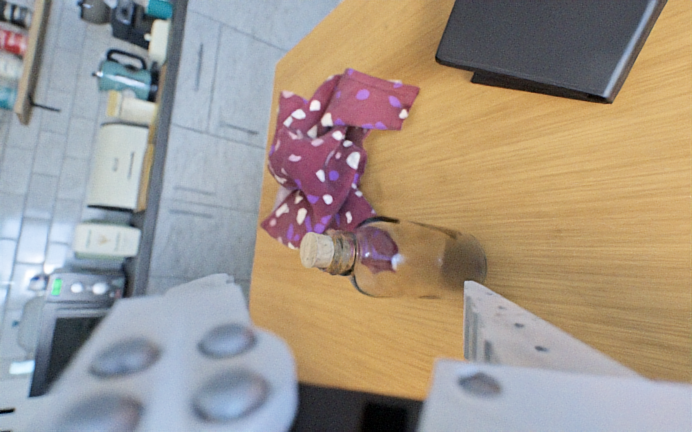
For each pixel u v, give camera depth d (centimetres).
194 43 153.4
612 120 15.9
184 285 9.9
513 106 19.9
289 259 38.9
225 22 161.5
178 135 147.9
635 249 14.6
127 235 139.7
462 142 22.3
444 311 21.7
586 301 15.8
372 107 27.2
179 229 146.2
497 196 19.9
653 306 13.9
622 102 15.7
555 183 17.5
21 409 159.7
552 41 15.9
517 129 19.5
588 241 16.0
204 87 154.8
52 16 172.6
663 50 14.7
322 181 27.6
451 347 21.0
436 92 24.7
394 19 29.6
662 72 14.7
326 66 38.0
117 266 182.2
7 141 161.1
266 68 171.6
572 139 17.1
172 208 145.1
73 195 173.6
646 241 14.3
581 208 16.4
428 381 22.0
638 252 14.5
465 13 17.9
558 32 15.8
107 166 160.5
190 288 9.5
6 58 152.4
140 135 163.8
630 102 15.4
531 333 6.5
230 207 158.4
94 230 133.8
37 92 168.0
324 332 31.7
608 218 15.5
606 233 15.5
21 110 150.3
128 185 160.5
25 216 163.4
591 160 16.3
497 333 6.5
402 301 24.6
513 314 7.4
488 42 17.4
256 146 167.4
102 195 159.0
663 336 13.6
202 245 150.9
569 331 16.1
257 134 163.0
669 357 13.3
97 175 162.0
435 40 25.4
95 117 180.2
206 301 5.3
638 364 14.0
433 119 24.6
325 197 27.4
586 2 15.2
